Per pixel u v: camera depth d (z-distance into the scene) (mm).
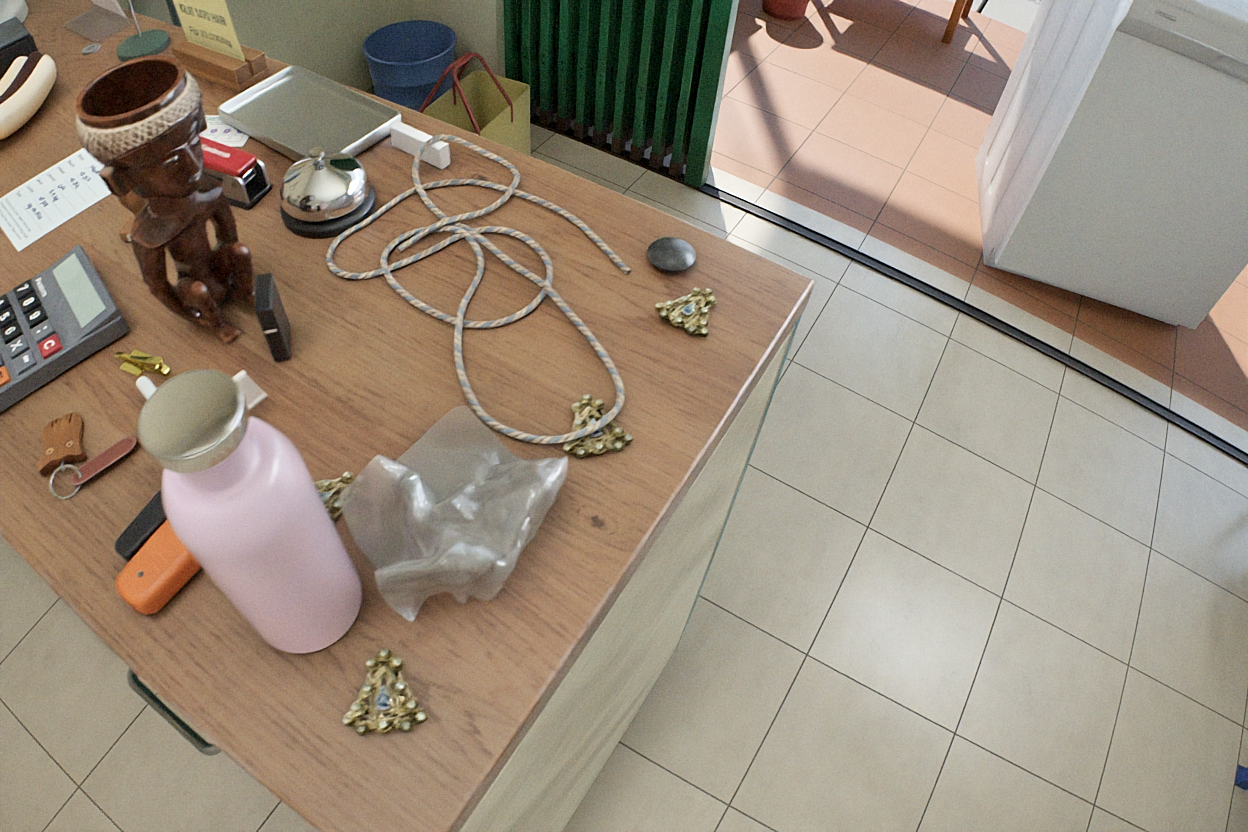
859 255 1964
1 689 1166
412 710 419
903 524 1517
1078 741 1269
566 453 531
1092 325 1905
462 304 590
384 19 2017
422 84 1933
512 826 591
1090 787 1219
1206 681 1342
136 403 527
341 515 490
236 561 334
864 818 1185
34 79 716
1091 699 1317
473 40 2047
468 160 709
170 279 600
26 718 1145
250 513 322
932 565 1467
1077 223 1729
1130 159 1556
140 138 420
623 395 555
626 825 1162
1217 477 1645
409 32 2023
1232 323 1981
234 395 306
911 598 1424
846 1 2899
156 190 465
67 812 1067
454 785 401
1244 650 1383
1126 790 1215
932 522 1524
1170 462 1660
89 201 653
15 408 515
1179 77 1373
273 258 620
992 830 1176
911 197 2141
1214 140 1446
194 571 450
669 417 554
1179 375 1831
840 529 1501
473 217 653
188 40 780
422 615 457
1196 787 1216
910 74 2581
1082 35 1537
